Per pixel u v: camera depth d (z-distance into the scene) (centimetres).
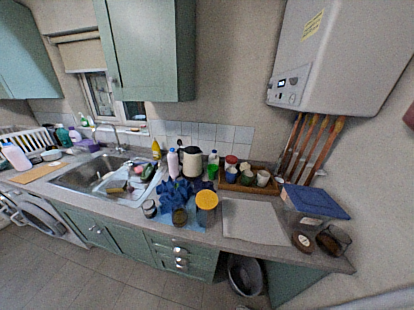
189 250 58.6
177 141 95.5
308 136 57.6
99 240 83.3
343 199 42.0
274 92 58.5
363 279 32.4
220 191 68.7
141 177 72.0
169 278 85.3
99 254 95.9
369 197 34.2
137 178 76.3
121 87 54.8
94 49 87.5
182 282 83.5
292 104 42.0
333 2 27.2
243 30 61.6
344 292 36.6
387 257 28.4
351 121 42.2
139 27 43.7
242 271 90.1
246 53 65.9
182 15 45.5
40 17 78.4
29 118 120.6
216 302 74.6
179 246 57.1
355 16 26.5
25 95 80.8
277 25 57.9
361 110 34.2
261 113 77.9
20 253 90.7
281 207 58.3
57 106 111.2
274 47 62.0
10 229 106.8
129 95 55.7
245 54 66.2
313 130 61.4
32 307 66.6
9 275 78.3
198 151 81.8
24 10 74.7
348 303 28.6
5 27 68.6
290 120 75.9
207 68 73.2
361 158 37.7
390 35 26.4
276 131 80.6
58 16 75.9
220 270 91.0
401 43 26.5
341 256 38.1
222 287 81.6
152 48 46.1
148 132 106.6
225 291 79.7
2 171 72.6
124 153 105.0
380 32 26.6
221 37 64.9
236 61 68.5
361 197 36.3
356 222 36.7
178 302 74.0
